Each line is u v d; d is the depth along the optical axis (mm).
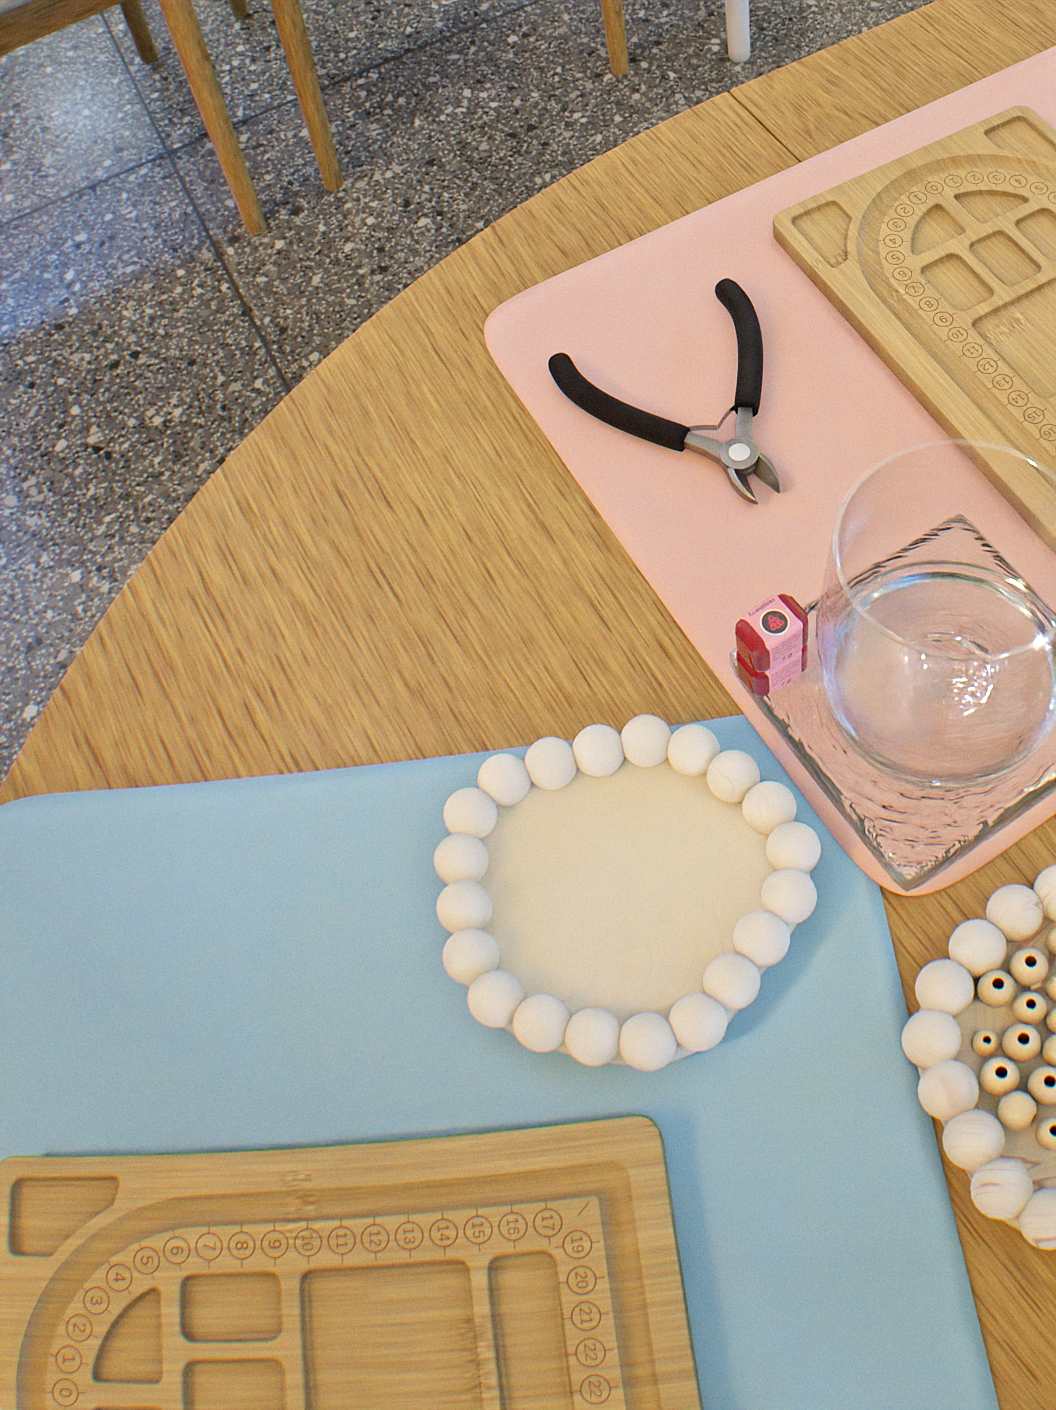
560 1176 364
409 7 2016
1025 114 683
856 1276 352
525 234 641
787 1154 377
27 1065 380
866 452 558
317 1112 379
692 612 507
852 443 561
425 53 1941
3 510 1404
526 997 401
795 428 566
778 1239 359
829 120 696
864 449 559
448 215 1721
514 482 547
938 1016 391
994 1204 353
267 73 1913
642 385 580
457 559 522
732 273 624
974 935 408
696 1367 331
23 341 1570
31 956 405
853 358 591
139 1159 356
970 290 608
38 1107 371
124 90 1890
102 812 443
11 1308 319
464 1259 344
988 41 740
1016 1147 373
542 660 494
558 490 545
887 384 581
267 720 473
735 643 498
